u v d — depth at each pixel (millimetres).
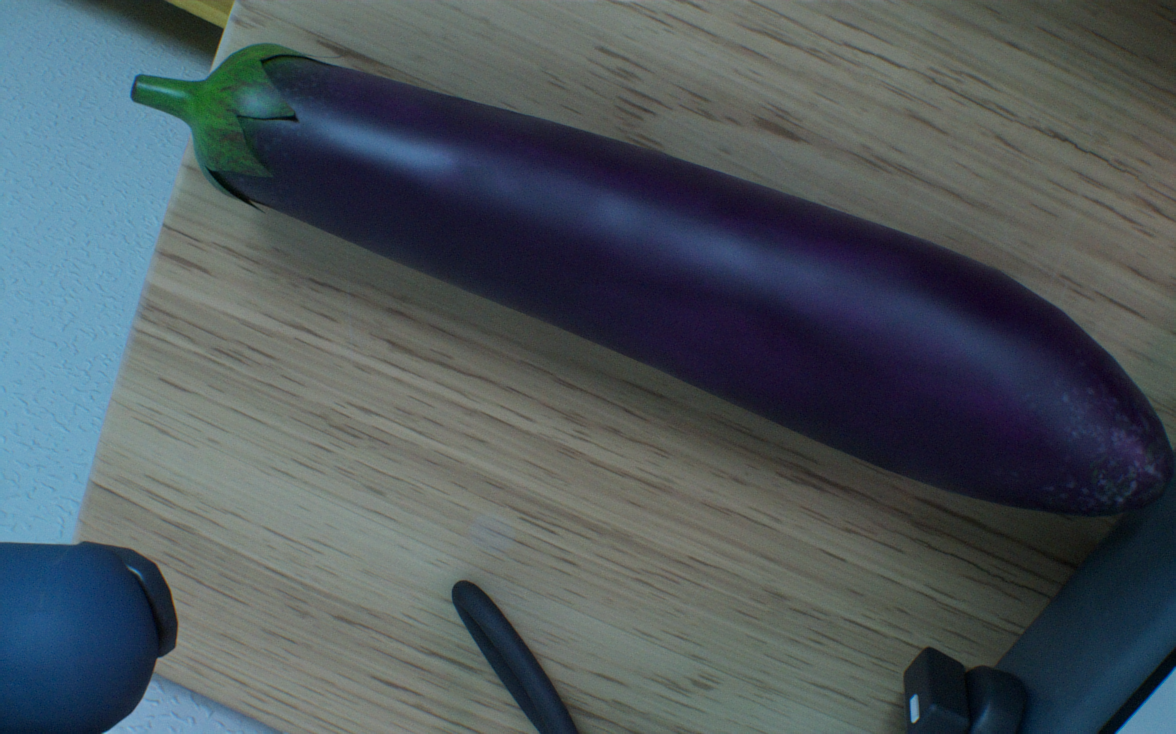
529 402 356
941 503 353
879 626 369
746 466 355
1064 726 309
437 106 300
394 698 397
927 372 292
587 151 300
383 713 400
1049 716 315
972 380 291
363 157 294
